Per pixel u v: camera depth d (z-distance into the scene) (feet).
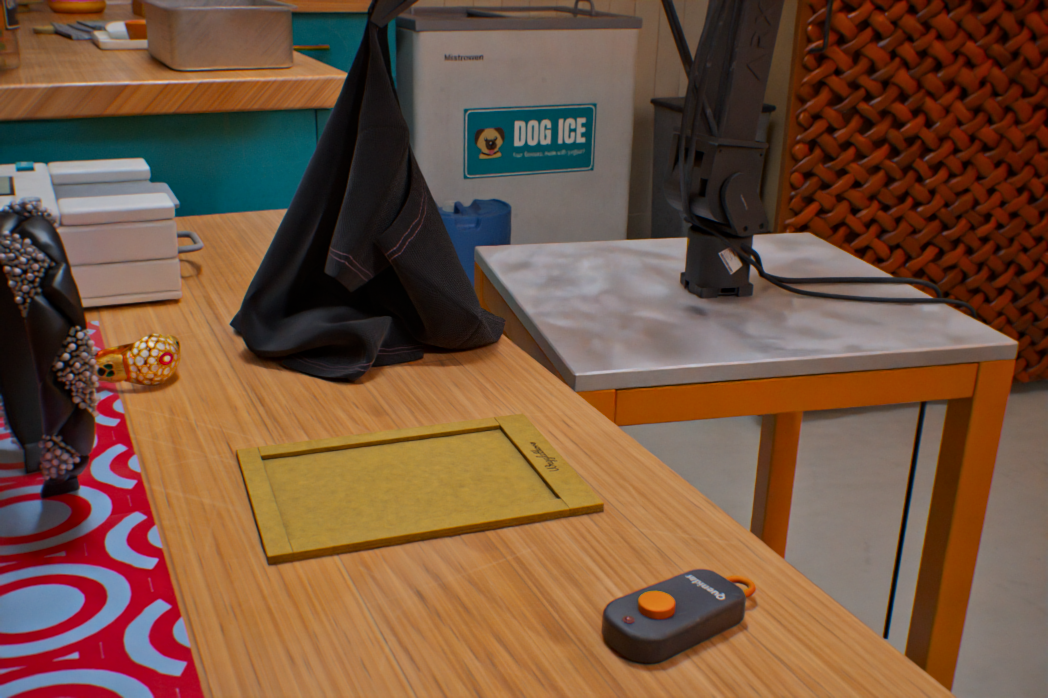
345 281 2.674
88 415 1.895
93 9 7.078
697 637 1.683
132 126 4.214
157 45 4.650
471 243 9.470
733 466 7.901
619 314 3.267
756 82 3.234
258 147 4.431
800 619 1.767
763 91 3.261
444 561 1.905
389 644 1.681
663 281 3.589
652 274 3.660
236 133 4.379
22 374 2.200
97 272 3.045
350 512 2.044
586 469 2.244
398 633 1.707
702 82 3.004
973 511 3.293
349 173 2.712
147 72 4.372
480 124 10.384
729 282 3.420
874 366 3.031
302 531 1.976
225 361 2.754
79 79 4.133
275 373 2.688
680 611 1.693
